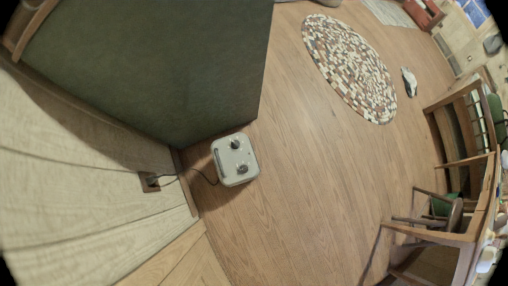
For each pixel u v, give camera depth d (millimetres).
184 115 545
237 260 763
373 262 749
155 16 185
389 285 627
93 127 290
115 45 188
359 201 829
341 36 1048
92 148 272
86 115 269
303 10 1100
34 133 107
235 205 820
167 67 309
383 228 794
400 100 968
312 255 771
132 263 250
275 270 754
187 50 291
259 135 888
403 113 947
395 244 767
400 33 1159
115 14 139
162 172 616
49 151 141
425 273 461
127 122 413
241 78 477
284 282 738
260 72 483
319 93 944
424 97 997
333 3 1076
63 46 111
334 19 1089
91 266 144
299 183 846
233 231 794
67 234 128
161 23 204
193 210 751
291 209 820
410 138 912
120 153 383
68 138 199
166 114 485
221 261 759
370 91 958
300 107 923
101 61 196
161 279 292
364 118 924
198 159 858
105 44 173
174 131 627
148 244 343
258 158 866
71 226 145
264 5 247
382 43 1081
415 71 1051
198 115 591
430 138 921
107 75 232
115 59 214
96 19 123
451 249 403
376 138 902
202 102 518
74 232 146
